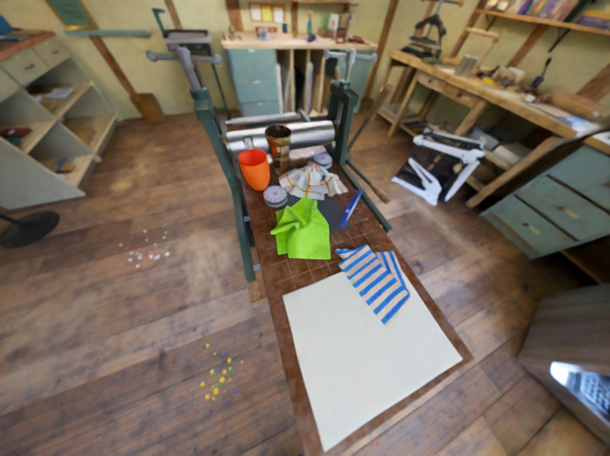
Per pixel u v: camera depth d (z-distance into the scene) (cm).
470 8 177.5
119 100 222.0
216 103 264.4
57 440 74.8
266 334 104.9
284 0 205.6
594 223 112.9
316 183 58.8
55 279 113.7
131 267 122.2
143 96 222.6
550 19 127.3
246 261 45.2
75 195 153.5
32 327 97.8
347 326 36.7
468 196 192.3
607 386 80.8
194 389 88.5
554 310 111.7
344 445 27.1
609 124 119.5
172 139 217.1
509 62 162.8
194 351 97.6
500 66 169.6
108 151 195.3
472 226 166.8
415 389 31.4
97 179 169.0
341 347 34.4
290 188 59.9
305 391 30.6
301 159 70.6
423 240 153.2
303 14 221.1
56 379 86.3
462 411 90.3
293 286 41.1
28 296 106.7
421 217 169.0
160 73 216.7
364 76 240.4
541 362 92.7
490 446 83.3
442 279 133.2
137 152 197.6
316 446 26.9
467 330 113.4
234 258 131.6
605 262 118.1
